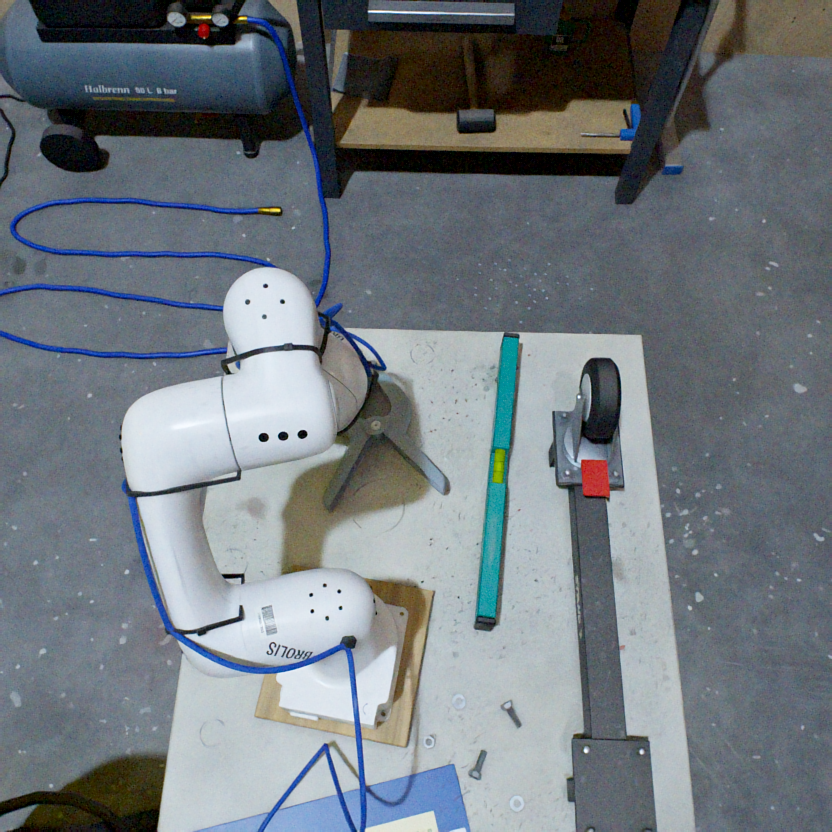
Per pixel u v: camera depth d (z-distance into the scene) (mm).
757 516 1870
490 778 925
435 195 2262
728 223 2221
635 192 2202
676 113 2389
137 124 2365
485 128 2097
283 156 2318
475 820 907
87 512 1869
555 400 1127
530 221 2224
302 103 2402
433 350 1160
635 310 2104
